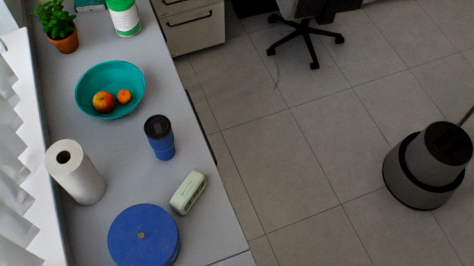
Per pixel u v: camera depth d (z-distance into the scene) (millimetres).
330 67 2669
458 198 2207
